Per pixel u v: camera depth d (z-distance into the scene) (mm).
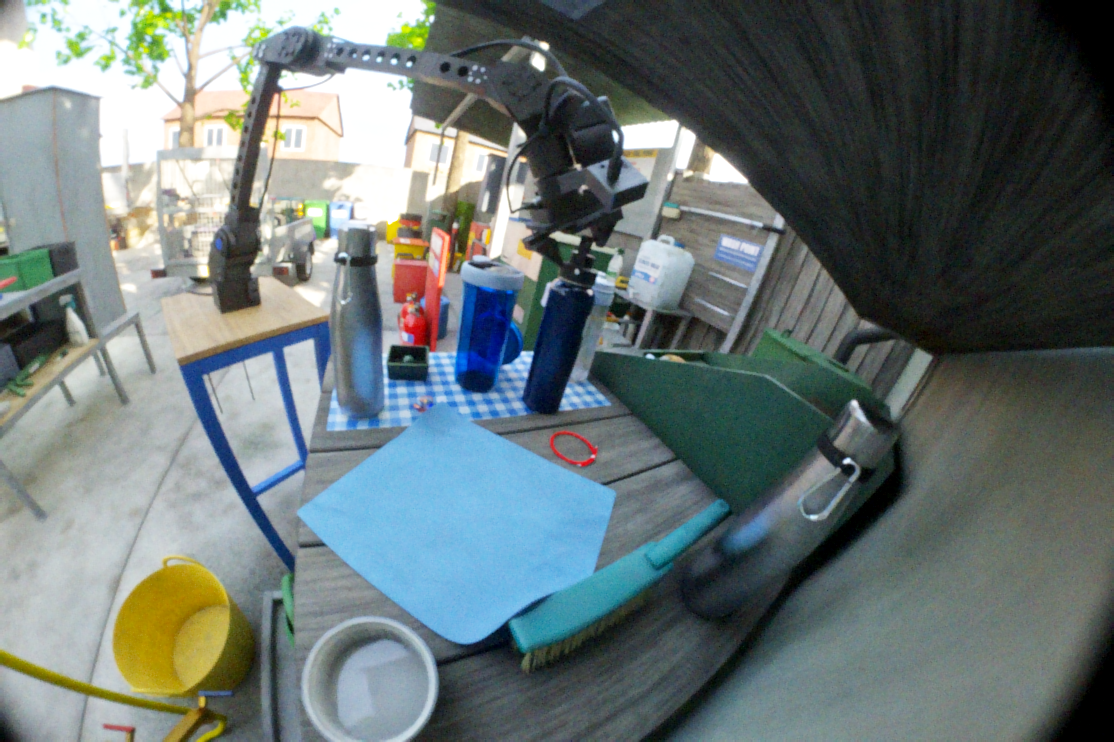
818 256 218
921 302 145
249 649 454
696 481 427
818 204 112
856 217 99
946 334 169
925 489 147
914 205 58
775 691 115
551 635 165
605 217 362
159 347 1367
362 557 226
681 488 407
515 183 1515
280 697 408
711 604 218
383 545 244
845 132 51
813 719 66
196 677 330
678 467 450
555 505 340
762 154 95
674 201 1841
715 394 414
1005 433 70
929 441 198
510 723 138
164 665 287
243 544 735
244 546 731
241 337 409
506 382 564
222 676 326
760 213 1328
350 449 338
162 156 1251
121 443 739
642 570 221
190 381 338
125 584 387
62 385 614
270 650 482
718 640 209
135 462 722
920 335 264
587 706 156
